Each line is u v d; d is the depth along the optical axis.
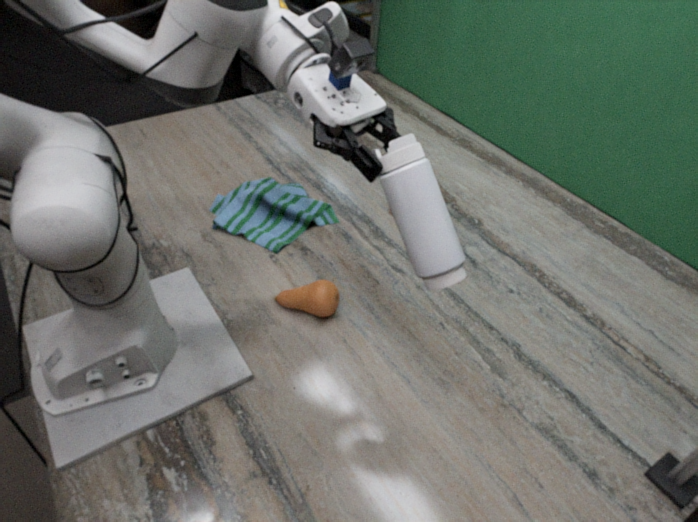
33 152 0.592
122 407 0.772
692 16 0.943
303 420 0.786
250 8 0.612
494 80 1.384
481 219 1.193
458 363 0.881
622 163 1.158
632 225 1.189
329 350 0.888
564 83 1.213
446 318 0.957
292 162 1.339
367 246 1.101
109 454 0.731
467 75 1.467
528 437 0.783
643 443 0.785
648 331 0.958
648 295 1.030
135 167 1.285
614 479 0.740
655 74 1.032
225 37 0.613
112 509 0.676
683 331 0.962
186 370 0.827
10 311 1.949
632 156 1.133
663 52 1.005
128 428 0.747
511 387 0.850
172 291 0.955
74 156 0.586
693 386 0.869
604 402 0.837
